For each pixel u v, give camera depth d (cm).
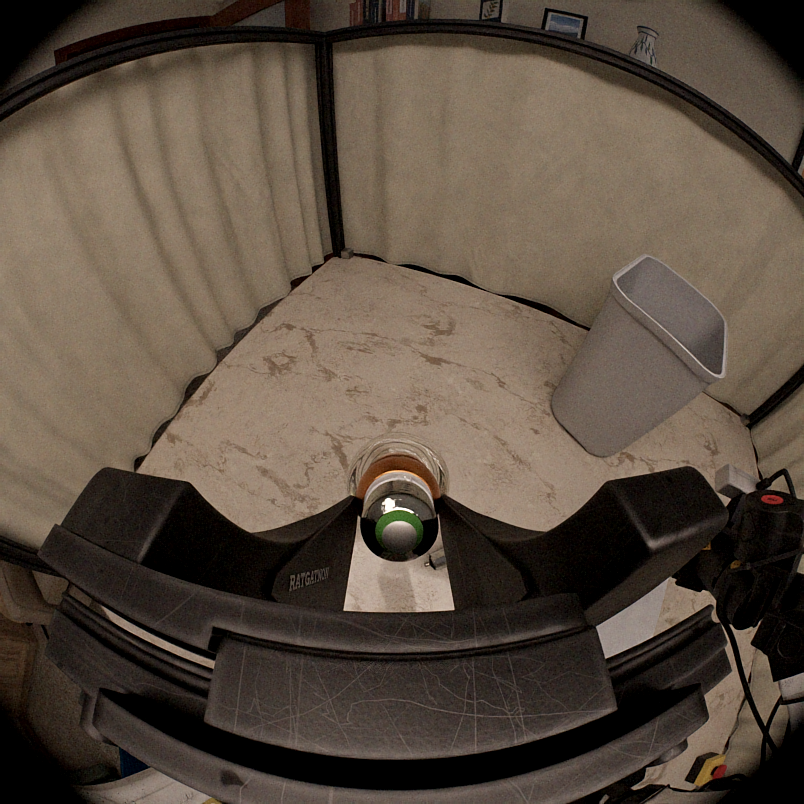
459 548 9.3
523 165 46.6
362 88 43.7
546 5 31.3
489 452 50.0
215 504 42.4
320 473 46.9
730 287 38.0
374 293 73.6
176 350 49.7
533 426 53.1
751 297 36.4
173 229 36.6
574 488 46.1
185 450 47.4
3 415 15.5
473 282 77.6
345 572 10.3
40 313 18.9
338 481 46.3
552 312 112.3
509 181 51.1
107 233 25.7
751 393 50.2
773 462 39.8
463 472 47.9
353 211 74.1
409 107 44.9
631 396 35.3
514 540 5.4
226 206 45.4
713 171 24.7
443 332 66.1
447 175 56.2
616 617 32.4
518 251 64.3
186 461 46.2
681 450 50.0
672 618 29.9
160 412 48.3
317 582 6.9
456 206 62.6
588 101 29.9
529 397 56.8
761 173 16.2
